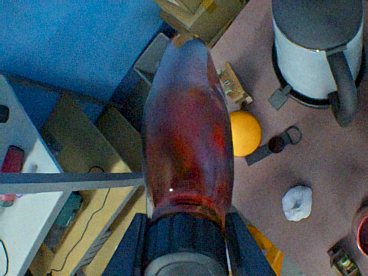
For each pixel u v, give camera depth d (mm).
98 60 1408
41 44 1094
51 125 1361
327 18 309
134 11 1361
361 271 450
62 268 1269
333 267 411
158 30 1584
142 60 1580
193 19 1150
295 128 527
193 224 103
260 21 570
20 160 865
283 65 448
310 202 476
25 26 980
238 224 117
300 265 500
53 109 1365
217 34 1321
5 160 841
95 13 1200
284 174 530
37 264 1355
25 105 1227
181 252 93
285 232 519
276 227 527
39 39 1071
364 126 476
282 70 479
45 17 1025
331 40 309
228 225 118
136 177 1121
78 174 860
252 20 577
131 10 1343
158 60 1670
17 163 855
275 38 406
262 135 553
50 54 1163
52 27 1082
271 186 538
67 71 1301
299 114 528
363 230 454
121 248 101
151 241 102
